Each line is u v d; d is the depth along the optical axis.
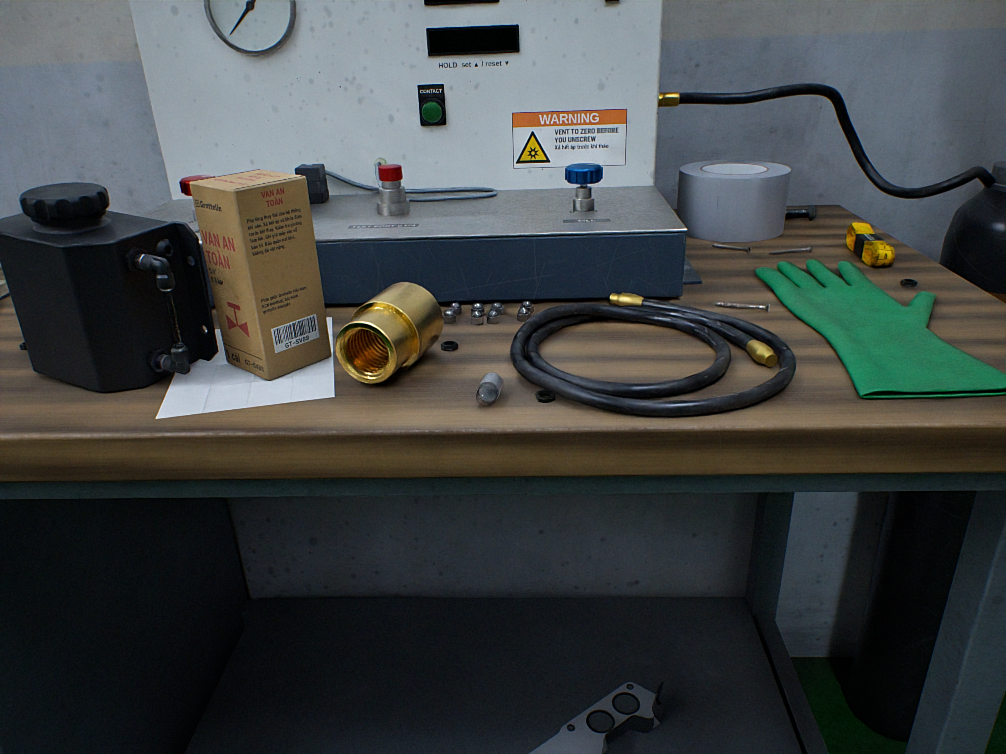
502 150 0.876
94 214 0.558
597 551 1.352
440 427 0.515
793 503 1.293
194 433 0.522
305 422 0.529
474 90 0.850
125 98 1.051
